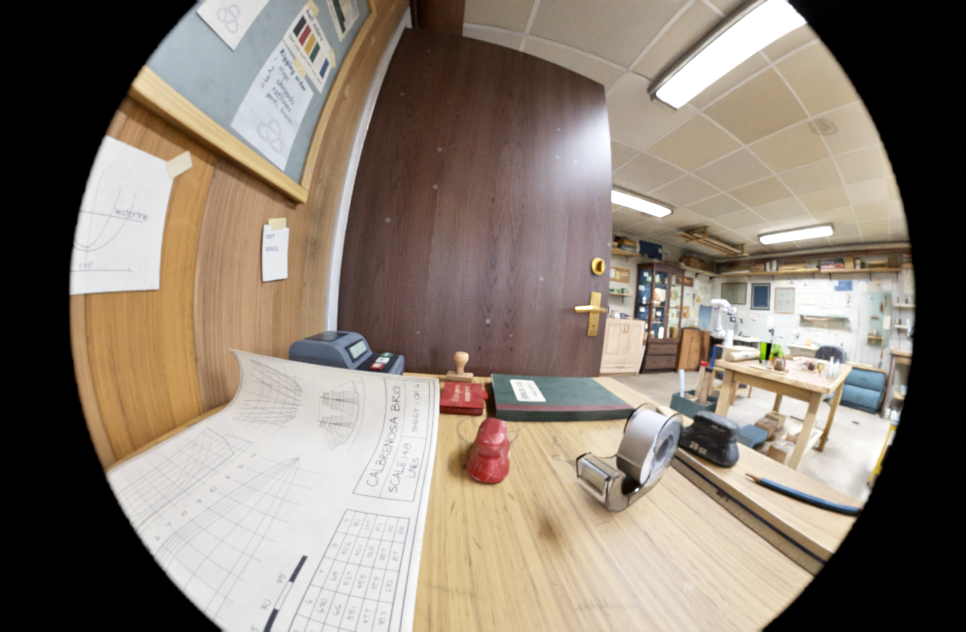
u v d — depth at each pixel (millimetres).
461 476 191
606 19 646
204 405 177
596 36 759
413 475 182
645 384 3014
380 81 534
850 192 705
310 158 341
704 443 204
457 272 658
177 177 117
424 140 612
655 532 118
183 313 156
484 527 136
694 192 2014
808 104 449
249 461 136
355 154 523
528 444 253
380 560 95
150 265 105
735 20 322
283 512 105
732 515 109
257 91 175
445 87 615
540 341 733
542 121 706
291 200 340
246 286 263
